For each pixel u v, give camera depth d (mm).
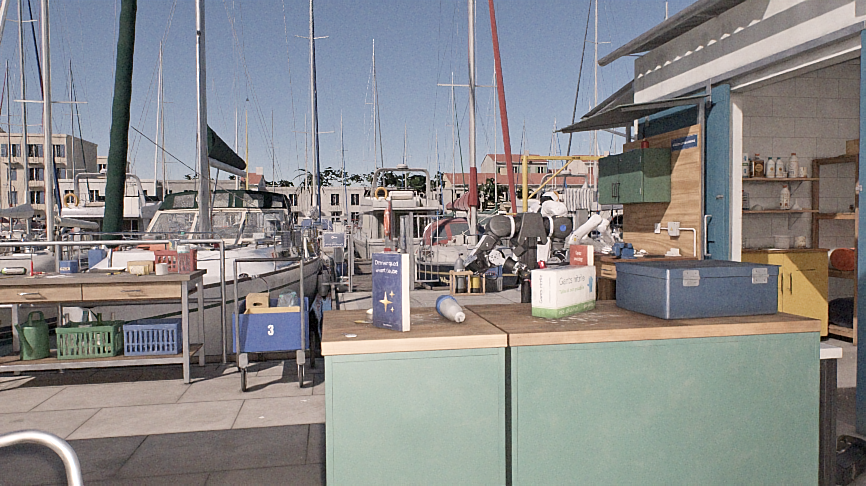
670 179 4916
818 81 5990
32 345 4434
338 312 1681
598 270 4981
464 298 9189
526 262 2801
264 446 3209
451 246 14568
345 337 1318
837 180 6065
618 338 1390
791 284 5628
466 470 1337
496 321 1506
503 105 11938
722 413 1444
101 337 4487
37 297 4264
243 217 11977
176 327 4563
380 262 1420
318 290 11539
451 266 12477
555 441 1371
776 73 3970
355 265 16299
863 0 3319
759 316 1541
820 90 5997
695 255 4584
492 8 12628
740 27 4308
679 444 1427
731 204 4531
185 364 4454
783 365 1469
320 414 3731
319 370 4835
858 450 2832
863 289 3271
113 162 6080
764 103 5892
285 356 5235
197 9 10238
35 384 4499
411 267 10305
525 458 1360
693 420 1431
